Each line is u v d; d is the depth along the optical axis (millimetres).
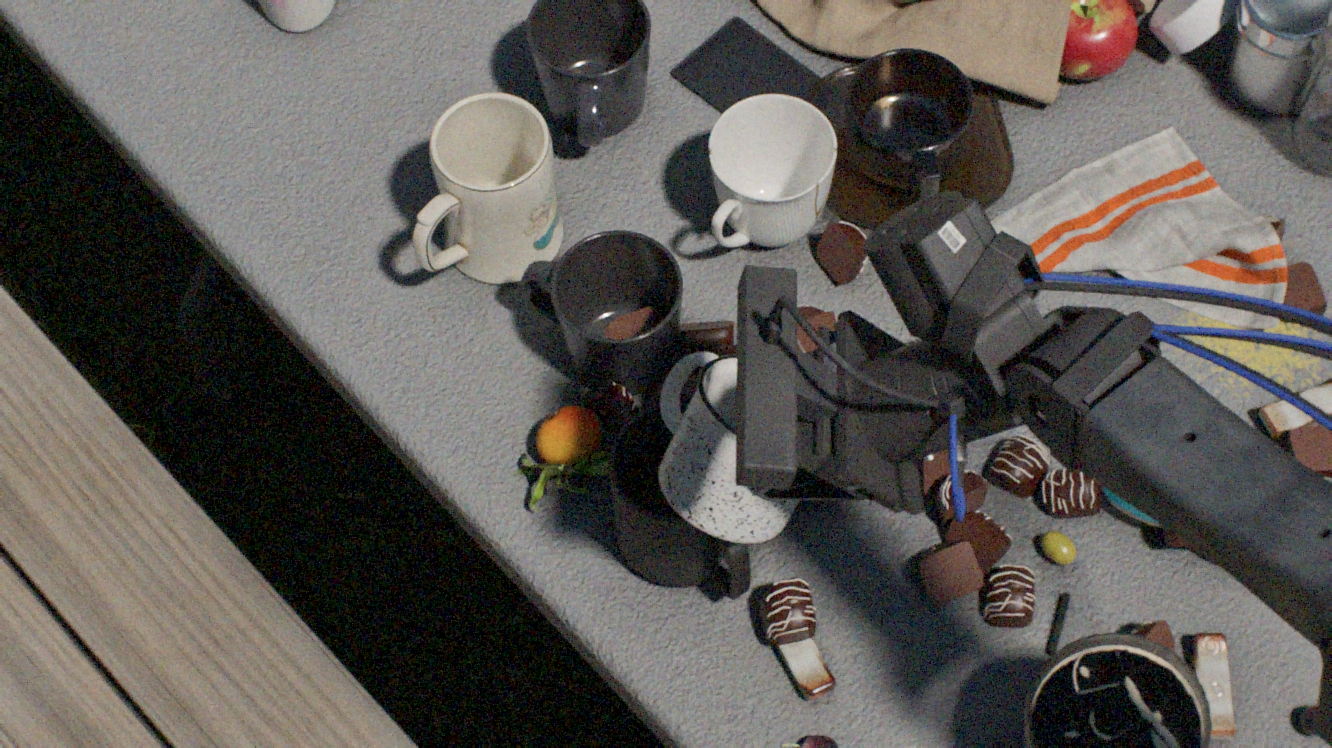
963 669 1773
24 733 2084
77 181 2884
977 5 1976
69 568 2153
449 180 1836
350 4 2059
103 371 2766
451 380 1893
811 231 1944
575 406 1840
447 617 2618
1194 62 2008
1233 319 1895
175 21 2056
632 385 1862
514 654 2596
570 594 1808
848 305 1913
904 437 1503
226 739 2077
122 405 2746
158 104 2018
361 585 2638
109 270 2827
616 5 1966
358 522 2672
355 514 2676
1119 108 1989
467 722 2563
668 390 1684
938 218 1442
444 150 1885
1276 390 1329
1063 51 1965
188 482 2700
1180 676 1653
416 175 1979
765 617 1768
